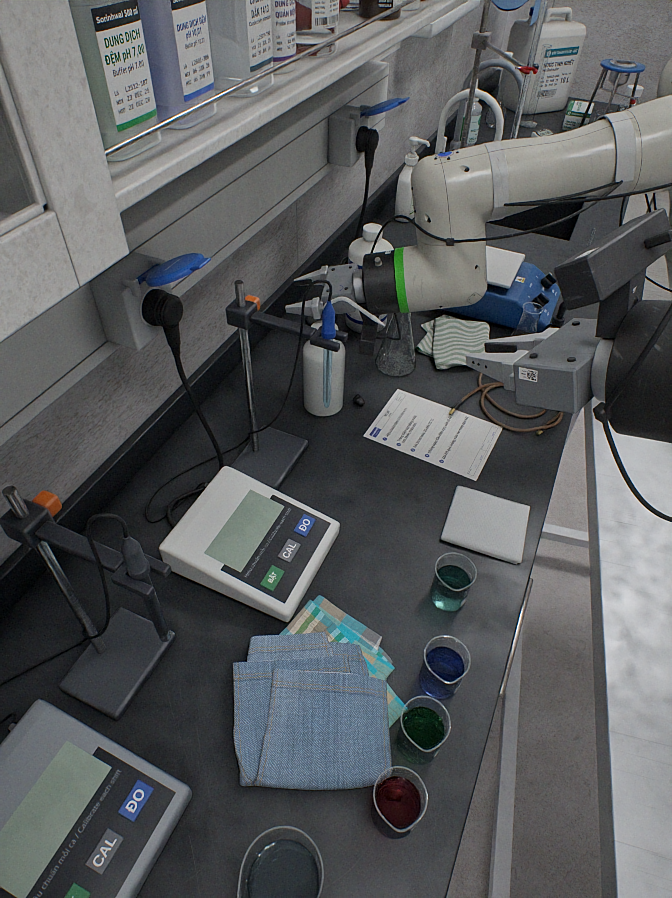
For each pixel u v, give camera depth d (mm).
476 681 750
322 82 731
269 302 1225
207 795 653
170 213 785
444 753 690
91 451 878
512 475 993
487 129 2160
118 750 640
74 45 288
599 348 437
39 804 597
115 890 565
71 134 302
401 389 1138
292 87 689
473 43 1165
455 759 686
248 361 856
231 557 808
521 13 2396
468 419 1085
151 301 710
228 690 733
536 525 923
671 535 1013
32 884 557
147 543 879
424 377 1166
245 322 790
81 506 866
